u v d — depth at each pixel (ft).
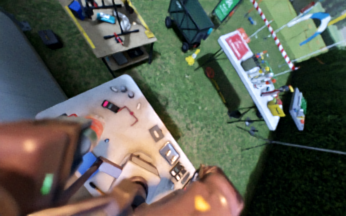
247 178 5.967
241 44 4.205
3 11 2.621
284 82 12.513
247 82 3.734
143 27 3.224
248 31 11.021
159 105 4.590
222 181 0.371
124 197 0.246
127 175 1.115
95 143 0.479
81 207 0.199
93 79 3.716
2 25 2.328
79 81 3.516
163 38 5.527
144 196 0.940
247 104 7.605
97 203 0.221
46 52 3.276
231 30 9.230
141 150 1.731
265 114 3.830
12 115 1.412
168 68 5.167
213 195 0.268
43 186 0.201
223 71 7.180
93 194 1.361
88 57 3.794
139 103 1.845
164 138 1.958
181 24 4.921
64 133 0.247
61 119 0.333
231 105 6.733
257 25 12.936
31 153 0.167
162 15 5.822
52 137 0.209
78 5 2.285
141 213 0.173
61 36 3.545
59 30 3.531
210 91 6.151
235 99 7.003
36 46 3.192
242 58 3.986
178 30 6.170
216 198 0.260
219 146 5.544
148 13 5.484
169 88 4.991
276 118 4.174
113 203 0.242
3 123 0.206
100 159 1.049
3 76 1.628
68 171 0.303
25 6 3.269
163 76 4.997
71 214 0.186
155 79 4.782
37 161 0.177
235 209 0.300
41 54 3.208
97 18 2.587
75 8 2.244
